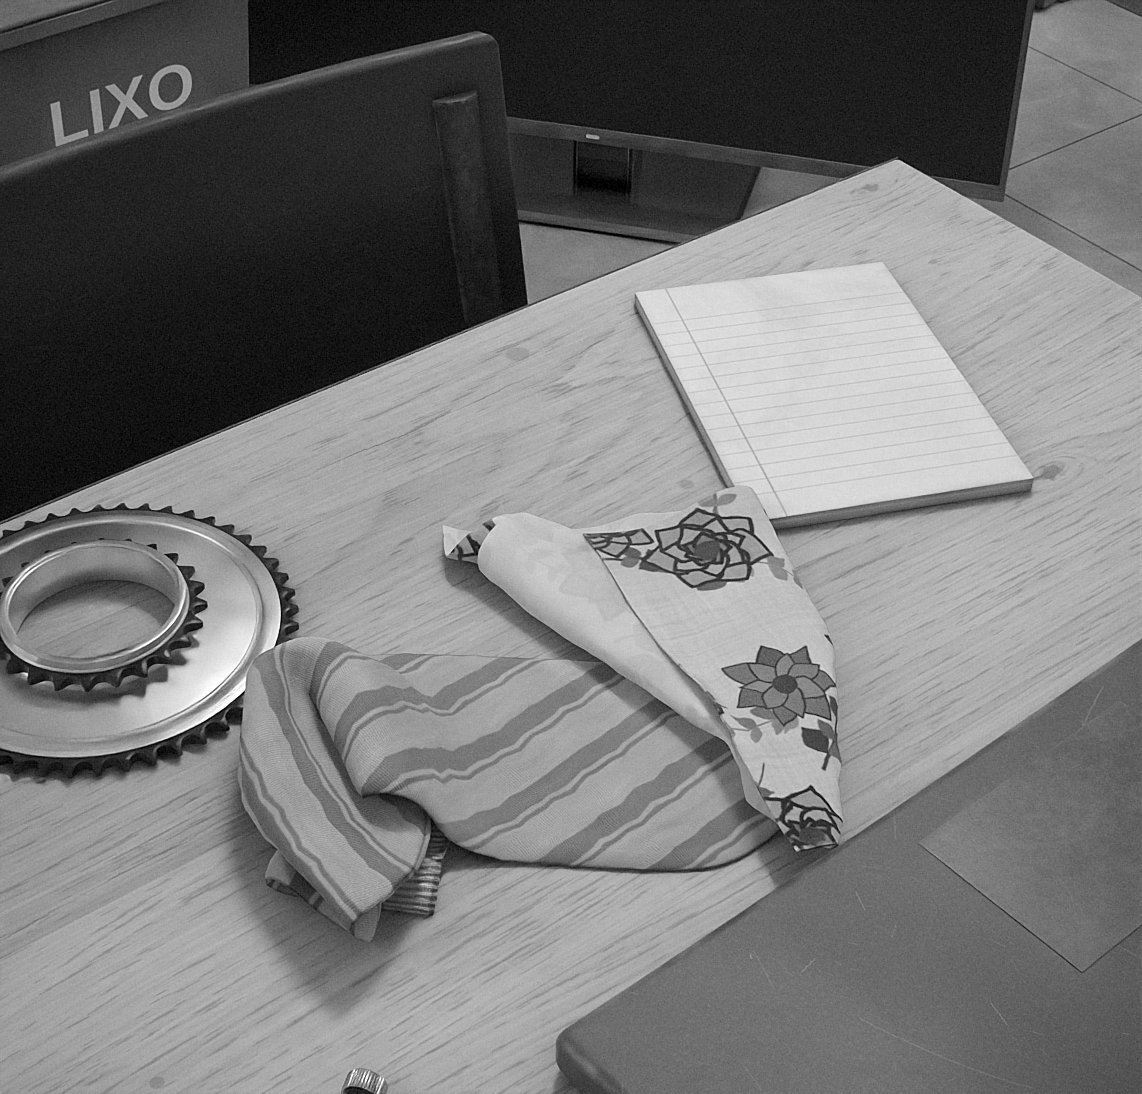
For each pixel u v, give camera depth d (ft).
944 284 2.647
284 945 1.786
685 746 1.972
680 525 2.197
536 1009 1.735
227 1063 1.686
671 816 1.901
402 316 2.756
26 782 1.934
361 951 1.782
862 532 2.245
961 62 6.914
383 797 1.875
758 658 2.022
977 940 1.727
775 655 2.024
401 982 1.756
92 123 5.886
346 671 1.917
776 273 2.662
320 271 2.663
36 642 2.090
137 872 1.849
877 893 1.768
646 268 2.667
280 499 2.279
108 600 2.142
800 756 1.921
